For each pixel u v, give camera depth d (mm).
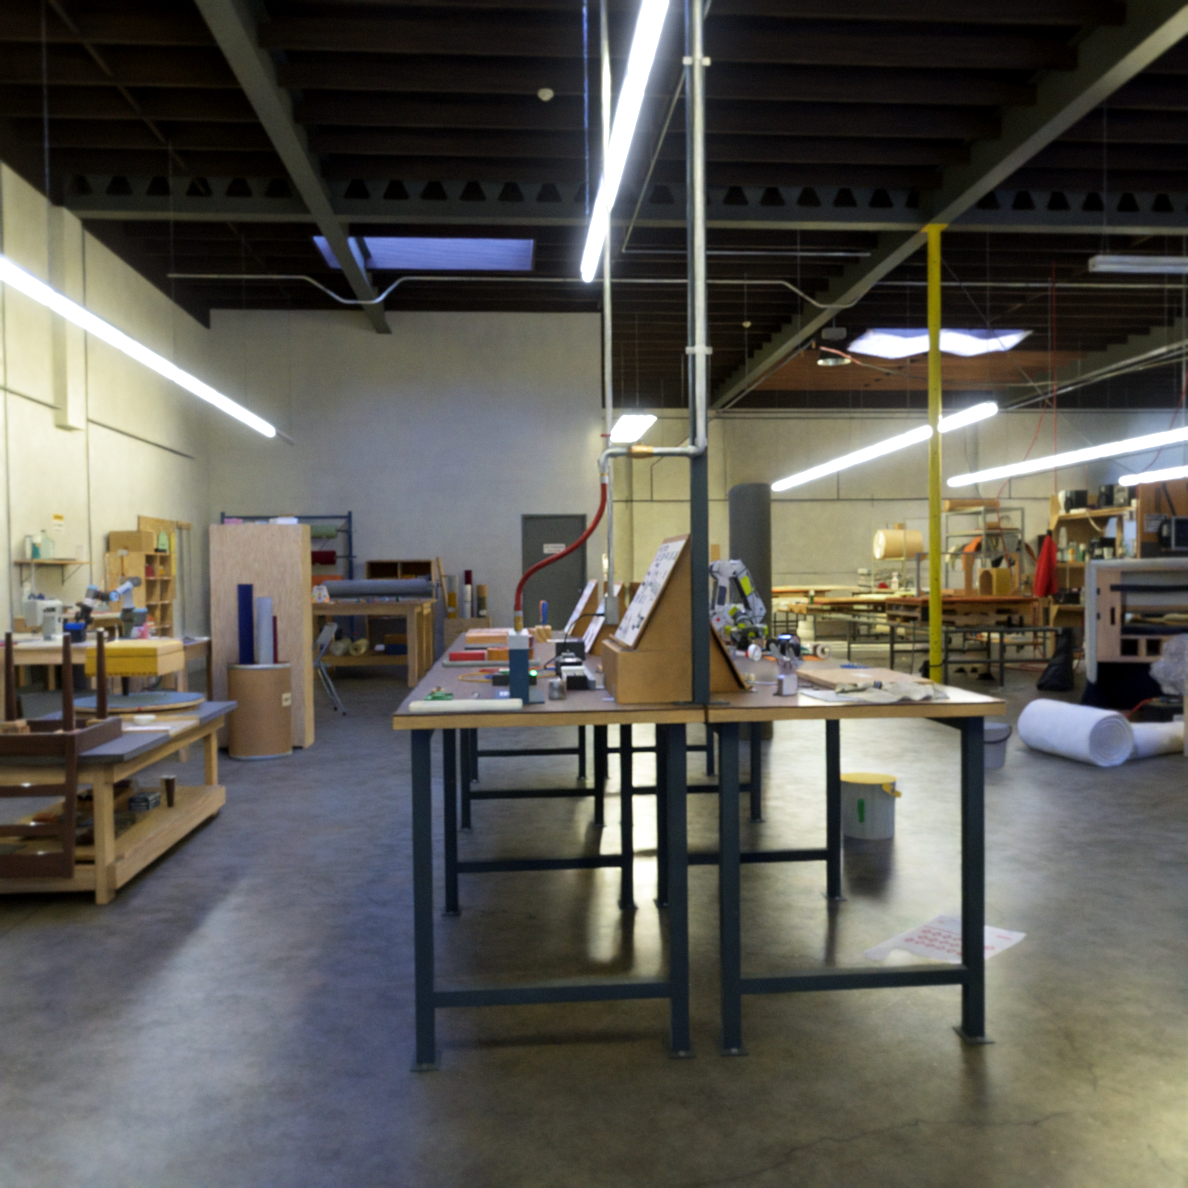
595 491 15060
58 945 3470
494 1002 2594
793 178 10096
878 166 10160
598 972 3179
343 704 9980
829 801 3854
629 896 3803
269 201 9939
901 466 22477
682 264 13088
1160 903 3770
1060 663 10432
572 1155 2178
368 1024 2828
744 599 4337
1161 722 7378
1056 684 10332
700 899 3879
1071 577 12732
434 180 10066
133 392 11686
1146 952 3290
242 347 14621
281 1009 2933
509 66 8054
